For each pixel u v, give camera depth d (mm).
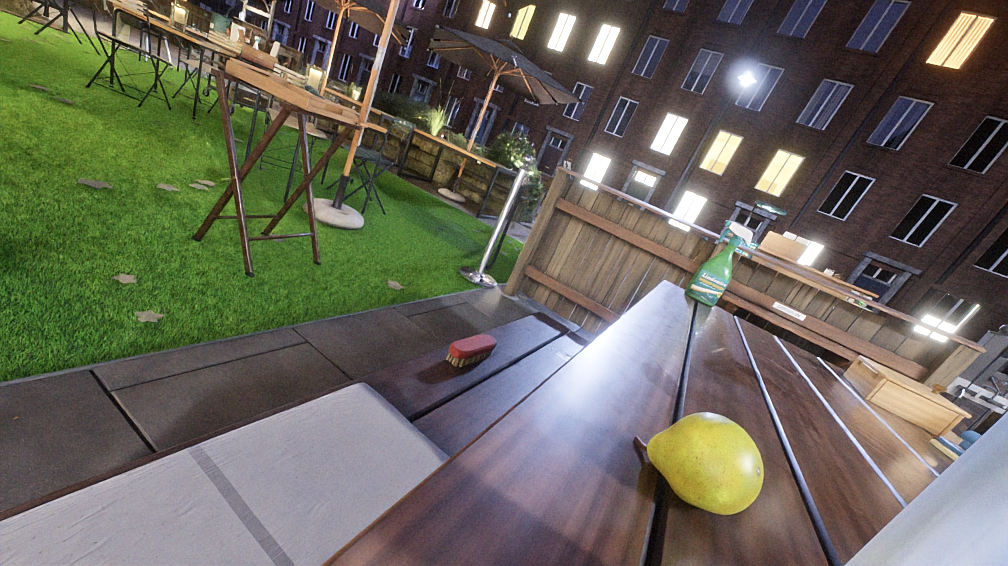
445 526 203
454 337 2106
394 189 5138
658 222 2580
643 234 2632
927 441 818
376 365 1615
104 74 4425
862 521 392
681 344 726
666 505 293
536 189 6697
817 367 1098
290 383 1332
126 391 1071
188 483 463
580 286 2875
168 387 1131
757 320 2380
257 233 2308
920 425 919
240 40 5111
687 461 279
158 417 1039
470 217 5447
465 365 982
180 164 2801
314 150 5378
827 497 407
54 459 869
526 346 1228
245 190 2871
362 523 504
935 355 2043
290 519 471
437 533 198
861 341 2138
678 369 587
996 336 1912
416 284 2560
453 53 6171
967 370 1969
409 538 190
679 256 2509
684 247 2524
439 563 185
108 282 1441
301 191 2141
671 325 834
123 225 1808
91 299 1328
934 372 1998
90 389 1039
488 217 5874
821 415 675
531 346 1243
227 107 1692
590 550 226
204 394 1157
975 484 134
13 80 3006
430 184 6759
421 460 634
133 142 2845
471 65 6335
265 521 458
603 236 2758
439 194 6175
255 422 580
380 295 2210
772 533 313
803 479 423
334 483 536
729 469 267
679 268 2552
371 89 2751
